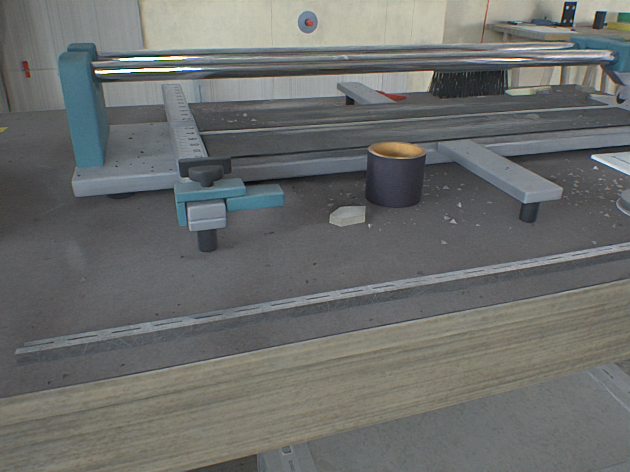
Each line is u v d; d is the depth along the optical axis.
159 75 0.504
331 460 0.690
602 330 0.480
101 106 0.547
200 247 0.411
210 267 0.390
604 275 0.392
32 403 0.275
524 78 3.095
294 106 0.861
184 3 2.329
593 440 0.726
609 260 0.410
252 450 0.403
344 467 0.681
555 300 0.373
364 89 0.824
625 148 0.688
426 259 0.409
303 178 0.563
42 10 2.158
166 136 0.602
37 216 0.463
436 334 0.349
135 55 0.556
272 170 0.530
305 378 0.388
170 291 0.361
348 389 0.407
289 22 2.506
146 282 0.370
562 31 2.531
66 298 0.350
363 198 0.517
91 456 0.357
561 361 0.480
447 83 0.932
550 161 0.631
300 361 0.322
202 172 0.371
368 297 0.348
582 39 0.723
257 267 0.392
